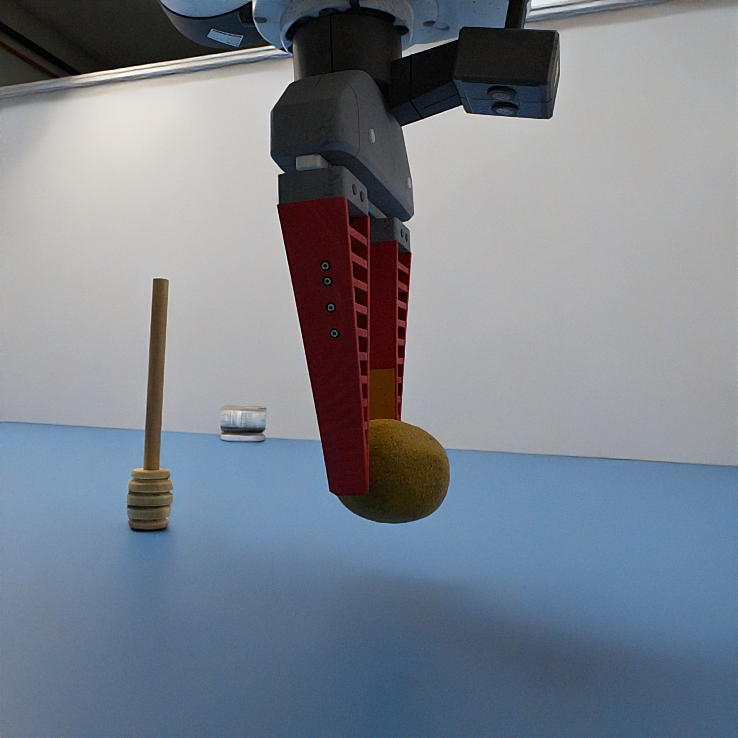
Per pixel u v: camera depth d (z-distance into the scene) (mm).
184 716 188
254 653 236
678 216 1214
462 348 1332
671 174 1221
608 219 1253
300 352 1447
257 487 663
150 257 1588
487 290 1321
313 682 214
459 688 214
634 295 1232
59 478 673
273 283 1477
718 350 1181
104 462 837
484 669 230
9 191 1744
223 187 1532
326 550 400
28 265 1710
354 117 276
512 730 188
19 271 1719
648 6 1249
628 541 463
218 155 1541
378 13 325
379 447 305
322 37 312
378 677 220
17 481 640
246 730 182
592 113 1273
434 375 1347
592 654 248
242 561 366
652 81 1240
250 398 1481
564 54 1295
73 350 1649
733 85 1195
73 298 1657
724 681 228
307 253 280
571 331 1265
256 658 232
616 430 1230
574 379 1259
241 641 247
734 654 254
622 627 280
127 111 1632
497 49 296
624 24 1262
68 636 246
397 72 317
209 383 1518
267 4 318
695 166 1209
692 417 1190
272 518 498
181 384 1542
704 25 1216
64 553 369
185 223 1561
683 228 1210
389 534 456
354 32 310
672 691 218
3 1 3033
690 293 1201
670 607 311
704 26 1216
